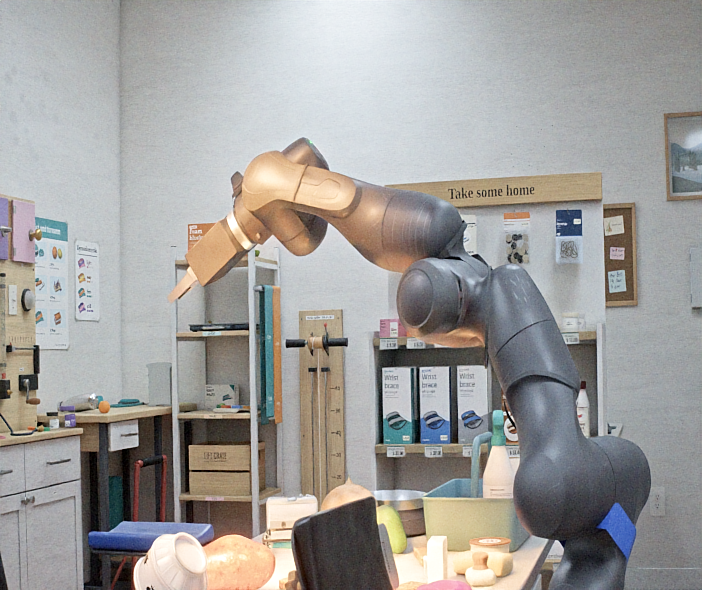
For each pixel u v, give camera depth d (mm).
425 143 6193
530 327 1609
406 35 6235
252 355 5977
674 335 5788
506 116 6066
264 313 6066
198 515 6543
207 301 6549
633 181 5864
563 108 5977
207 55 6579
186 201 6600
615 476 1536
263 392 6023
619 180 5885
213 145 6557
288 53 6433
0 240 5195
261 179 1919
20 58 5650
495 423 2382
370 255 1838
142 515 6647
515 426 1643
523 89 6041
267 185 1912
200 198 6574
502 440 2397
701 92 5766
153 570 1720
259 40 6486
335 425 6277
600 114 5920
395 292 4178
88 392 6298
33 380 5454
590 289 3973
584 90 5946
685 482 5757
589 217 3978
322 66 6373
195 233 6135
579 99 5953
